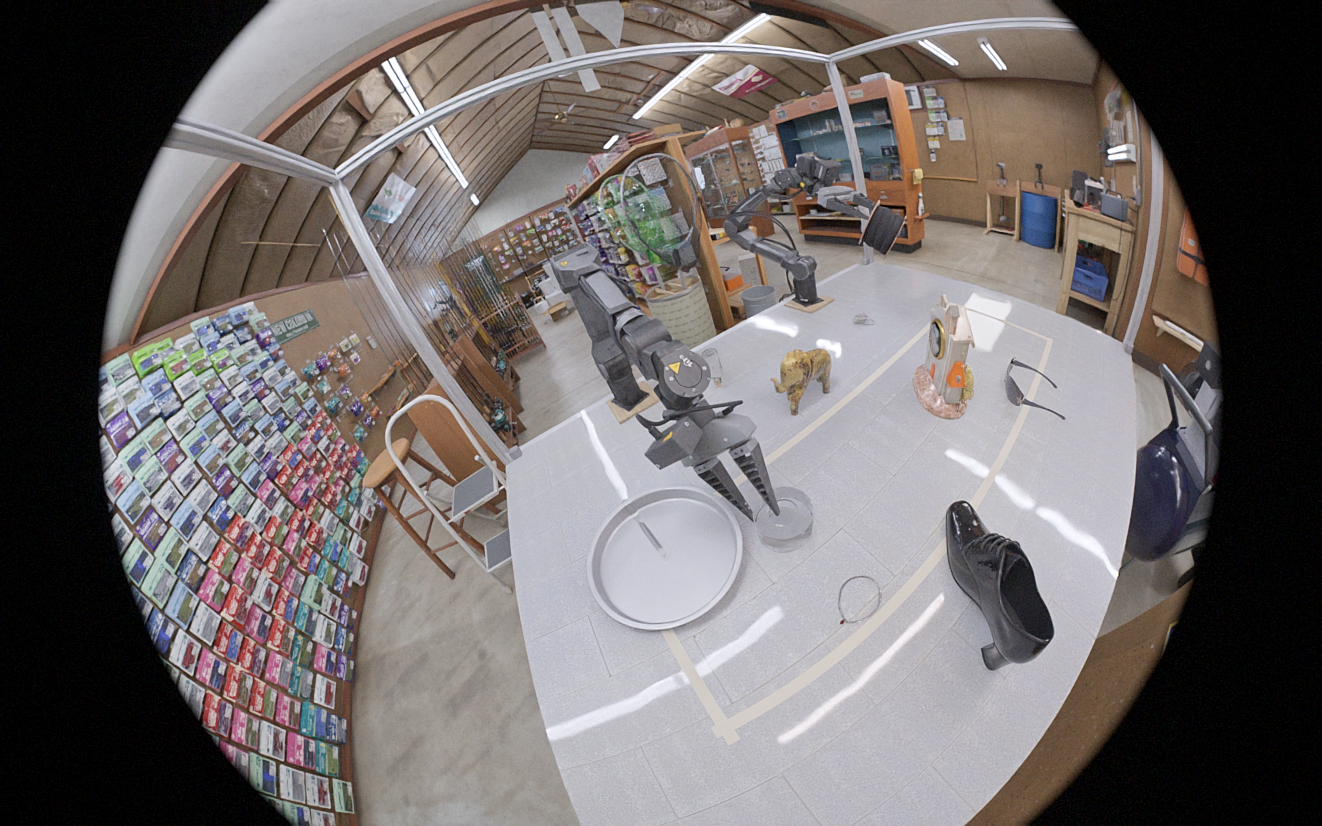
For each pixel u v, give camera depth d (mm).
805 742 201
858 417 553
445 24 485
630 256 3231
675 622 361
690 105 5125
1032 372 411
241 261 865
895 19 818
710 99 4748
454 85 2017
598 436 797
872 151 2618
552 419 2431
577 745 257
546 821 402
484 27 1436
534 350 4081
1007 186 2040
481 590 1319
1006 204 2330
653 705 292
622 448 729
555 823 397
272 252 1204
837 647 281
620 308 463
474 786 493
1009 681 127
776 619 342
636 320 450
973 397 457
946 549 303
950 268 2249
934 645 222
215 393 698
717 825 141
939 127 2473
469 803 421
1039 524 235
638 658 353
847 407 584
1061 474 252
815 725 214
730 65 3403
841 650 275
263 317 1230
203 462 512
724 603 385
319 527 1294
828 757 176
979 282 1896
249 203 670
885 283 935
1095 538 150
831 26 1861
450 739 665
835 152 3071
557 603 457
